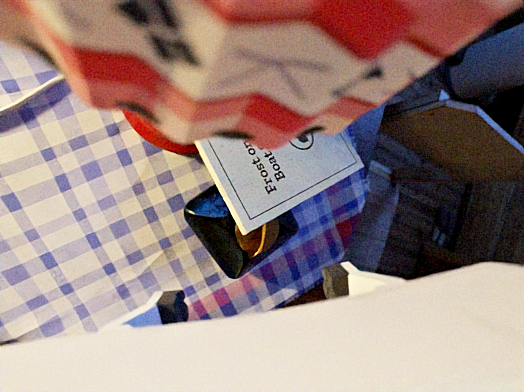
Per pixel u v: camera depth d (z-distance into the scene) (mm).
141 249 288
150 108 60
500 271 72
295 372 50
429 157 571
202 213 271
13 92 224
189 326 73
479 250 1551
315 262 383
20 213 237
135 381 52
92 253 268
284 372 51
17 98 225
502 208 1497
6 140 226
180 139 69
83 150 253
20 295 245
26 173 235
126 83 52
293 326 66
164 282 302
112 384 52
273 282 359
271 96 54
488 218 1554
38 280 249
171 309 108
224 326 71
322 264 387
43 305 254
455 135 439
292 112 58
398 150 1429
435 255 1518
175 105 53
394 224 1486
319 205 373
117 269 280
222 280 330
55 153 243
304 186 269
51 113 237
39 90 227
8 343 454
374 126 397
